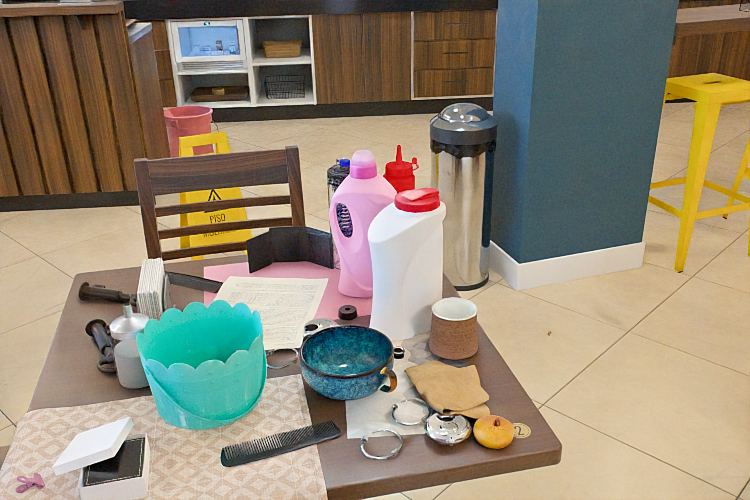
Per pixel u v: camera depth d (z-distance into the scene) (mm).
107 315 1401
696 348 2598
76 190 3916
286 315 1383
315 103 5546
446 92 5589
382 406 1122
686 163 4454
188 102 5624
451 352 1223
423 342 1286
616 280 3083
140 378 1171
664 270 3157
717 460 2074
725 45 5605
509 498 1957
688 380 2424
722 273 3120
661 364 2512
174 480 985
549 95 2702
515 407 1114
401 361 1233
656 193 4003
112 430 1017
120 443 989
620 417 2256
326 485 971
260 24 5844
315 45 5360
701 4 5456
